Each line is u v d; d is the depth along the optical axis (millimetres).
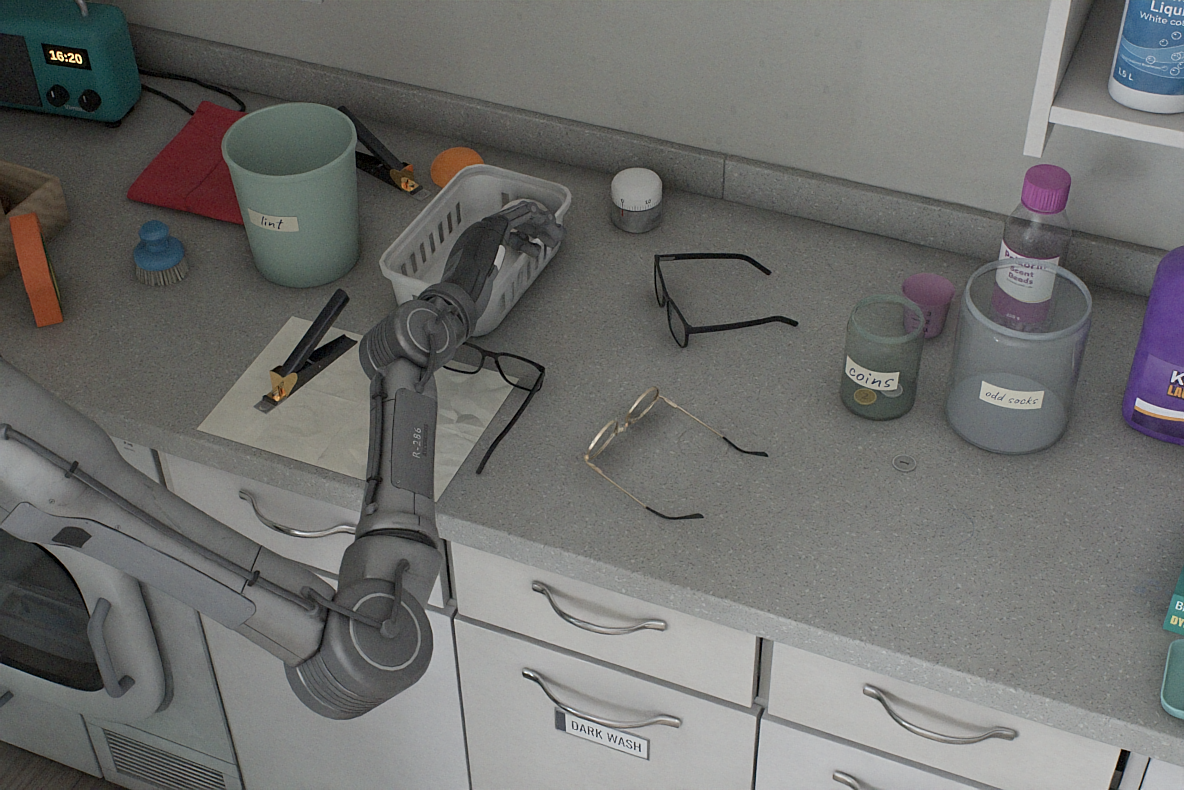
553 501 1830
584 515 1814
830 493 1827
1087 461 1851
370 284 2107
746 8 2041
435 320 1681
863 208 2131
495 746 2109
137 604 2240
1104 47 1736
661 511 1815
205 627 2244
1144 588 1719
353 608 1484
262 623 1467
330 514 1938
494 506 1827
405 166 2245
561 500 1831
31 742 2674
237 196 2052
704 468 1859
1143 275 2029
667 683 1895
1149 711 1609
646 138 2212
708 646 1814
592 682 1940
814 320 2034
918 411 1915
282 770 2369
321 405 1949
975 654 1664
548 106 2256
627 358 1994
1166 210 1986
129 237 2191
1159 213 1992
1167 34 1588
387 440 1623
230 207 2203
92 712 2431
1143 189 1980
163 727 2471
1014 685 1636
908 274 2092
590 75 2196
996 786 1769
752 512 1810
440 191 2116
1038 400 1804
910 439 1883
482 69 2261
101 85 2311
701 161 2186
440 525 1831
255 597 1454
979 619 1696
